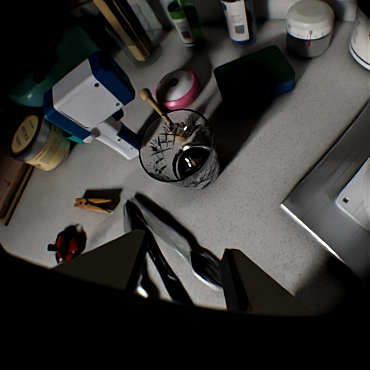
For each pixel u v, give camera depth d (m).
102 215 0.299
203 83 0.329
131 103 0.376
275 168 0.233
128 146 0.294
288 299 0.050
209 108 0.304
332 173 0.192
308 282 0.176
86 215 0.310
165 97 0.317
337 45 0.264
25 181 0.403
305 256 0.187
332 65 0.255
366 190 0.163
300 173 0.221
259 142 0.254
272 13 0.319
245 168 0.247
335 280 0.167
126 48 0.464
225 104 0.274
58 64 0.371
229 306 0.054
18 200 0.396
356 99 0.226
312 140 0.229
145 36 0.392
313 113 0.241
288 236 0.200
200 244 0.231
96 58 0.198
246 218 0.224
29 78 0.382
